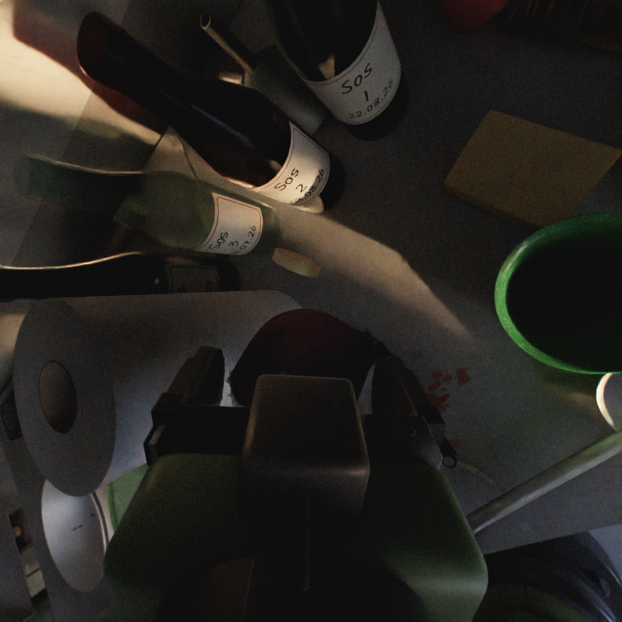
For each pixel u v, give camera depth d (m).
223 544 0.076
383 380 0.168
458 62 0.281
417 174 0.303
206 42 0.407
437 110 0.291
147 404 0.184
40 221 0.486
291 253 0.345
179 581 0.073
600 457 0.232
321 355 0.162
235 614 0.061
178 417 0.112
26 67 0.338
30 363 0.213
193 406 0.118
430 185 0.298
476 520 0.270
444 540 0.080
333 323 0.178
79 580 0.537
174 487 0.088
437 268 0.300
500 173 0.242
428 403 0.138
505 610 0.333
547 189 0.229
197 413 0.115
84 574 0.544
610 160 0.213
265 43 0.376
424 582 0.075
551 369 0.262
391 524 0.083
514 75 0.263
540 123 0.256
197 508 0.083
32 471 0.761
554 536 0.269
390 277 0.322
